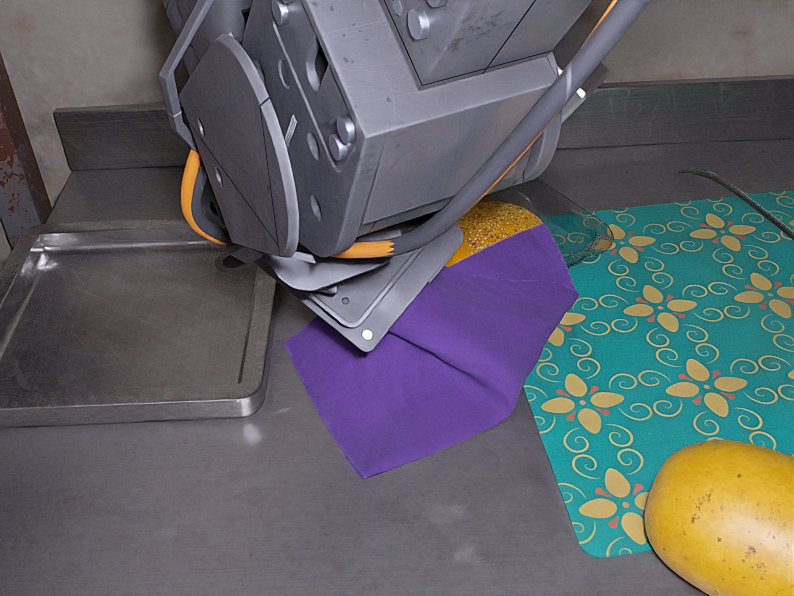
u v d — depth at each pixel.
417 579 0.395
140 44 0.645
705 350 0.501
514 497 0.428
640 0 0.157
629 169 0.661
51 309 0.552
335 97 0.187
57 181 0.714
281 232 0.214
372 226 0.224
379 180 0.196
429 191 0.211
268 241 0.229
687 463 0.370
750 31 0.648
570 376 0.489
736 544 0.344
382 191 0.201
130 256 0.593
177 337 0.526
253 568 0.403
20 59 0.650
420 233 0.225
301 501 0.432
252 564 0.405
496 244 0.530
